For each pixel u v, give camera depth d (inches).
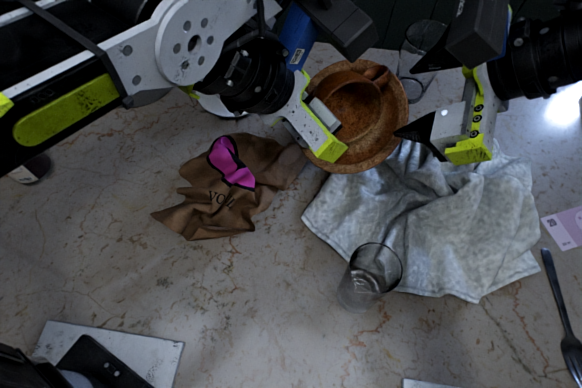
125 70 7.92
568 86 30.92
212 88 11.35
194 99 29.95
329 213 24.65
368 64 18.20
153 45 8.16
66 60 6.98
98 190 25.92
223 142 24.43
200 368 20.63
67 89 6.94
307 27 12.39
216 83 11.14
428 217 22.94
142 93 28.53
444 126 13.18
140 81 8.45
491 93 13.02
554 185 26.38
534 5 38.52
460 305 22.36
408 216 23.11
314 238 24.34
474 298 21.71
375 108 17.53
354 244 23.82
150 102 29.49
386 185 25.45
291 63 13.37
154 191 25.92
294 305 22.29
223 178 23.36
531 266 22.86
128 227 24.62
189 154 27.41
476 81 13.01
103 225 24.67
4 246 23.92
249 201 24.40
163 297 22.46
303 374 20.52
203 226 22.53
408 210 25.05
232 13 9.37
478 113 12.92
